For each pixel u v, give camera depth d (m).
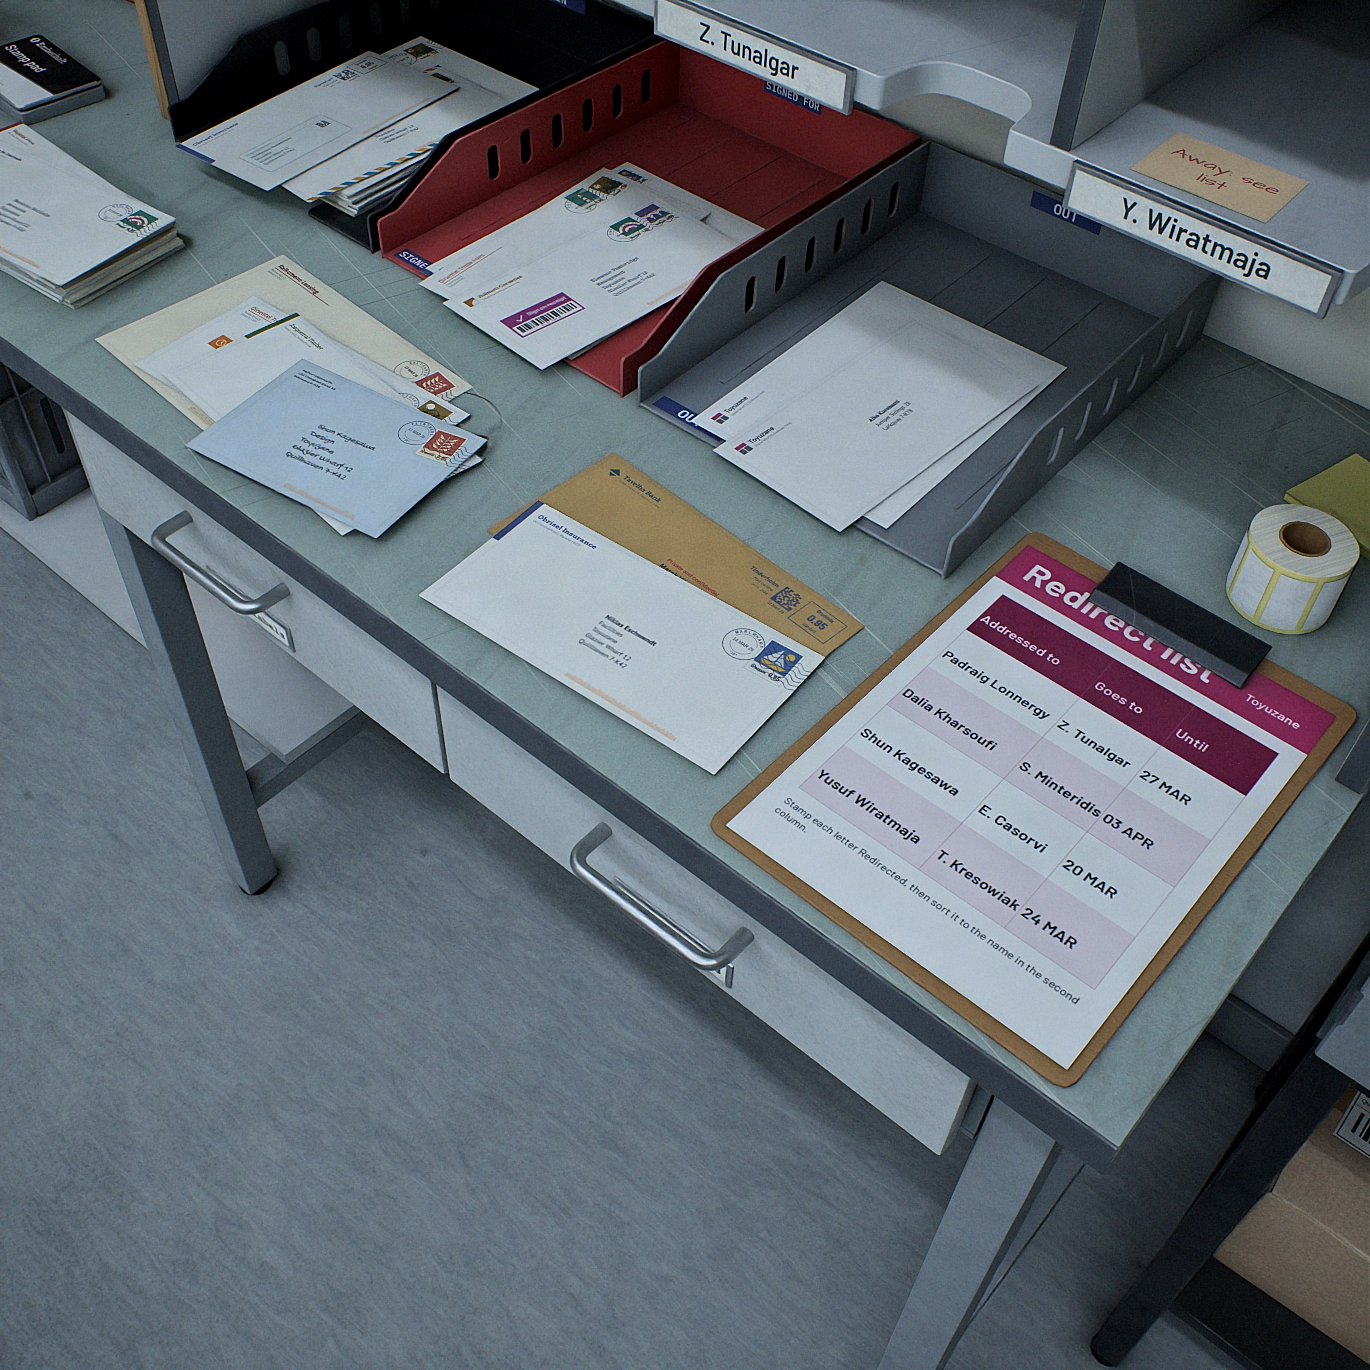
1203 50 0.768
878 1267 1.396
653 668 0.844
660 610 0.875
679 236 1.135
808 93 0.779
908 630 0.876
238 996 1.568
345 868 1.681
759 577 0.899
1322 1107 0.929
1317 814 0.793
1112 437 1.004
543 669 0.841
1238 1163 1.024
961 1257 0.931
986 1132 0.817
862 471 0.959
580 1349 1.339
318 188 1.141
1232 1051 1.558
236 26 1.228
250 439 0.961
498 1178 1.444
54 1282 1.363
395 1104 1.492
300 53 1.281
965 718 0.826
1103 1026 0.700
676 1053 1.540
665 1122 1.488
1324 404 1.036
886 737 0.815
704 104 1.275
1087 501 0.958
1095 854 0.766
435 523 0.926
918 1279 0.997
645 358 1.012
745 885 0.756
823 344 1.056
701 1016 1.569
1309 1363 1.167
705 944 0.879
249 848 1.589
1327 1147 1.143
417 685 0.948
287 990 1.575
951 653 0.859
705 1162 1.461
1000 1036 0.695
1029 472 0.928
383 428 0.973
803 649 0.857
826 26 0.785
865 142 1.181
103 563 1.748
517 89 1.261
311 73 1.301
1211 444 1.002
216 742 1.455
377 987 1.581
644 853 0.865
